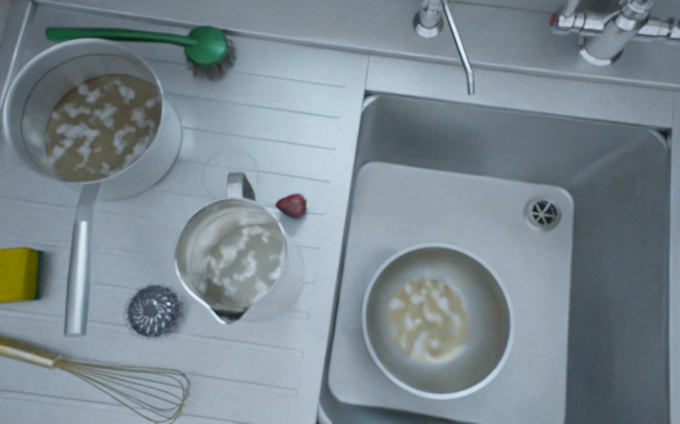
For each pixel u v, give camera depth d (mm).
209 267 706
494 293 934
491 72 772
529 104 762
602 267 893
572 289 996
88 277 594
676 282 708
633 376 762
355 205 1039
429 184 1048
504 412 957
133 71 745
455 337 982
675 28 703
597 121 766
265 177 738
